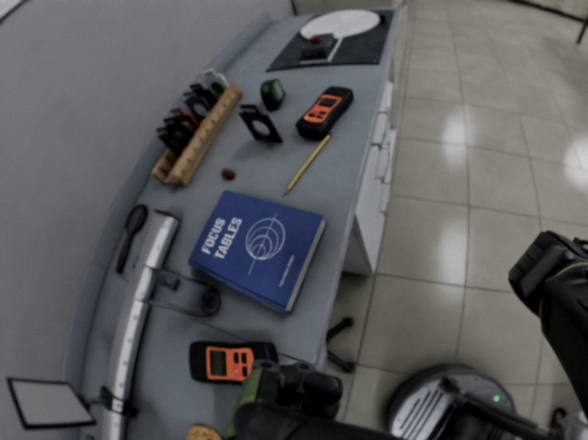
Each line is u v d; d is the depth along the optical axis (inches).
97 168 16.35
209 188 19.20
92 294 15.98
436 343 40.25
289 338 13.22
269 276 13.76
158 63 19.87
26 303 9.22
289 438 2.09
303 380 4.15
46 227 11.63
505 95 63.42
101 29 11.66
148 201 20.38
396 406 29.27
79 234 15.19
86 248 16.04
